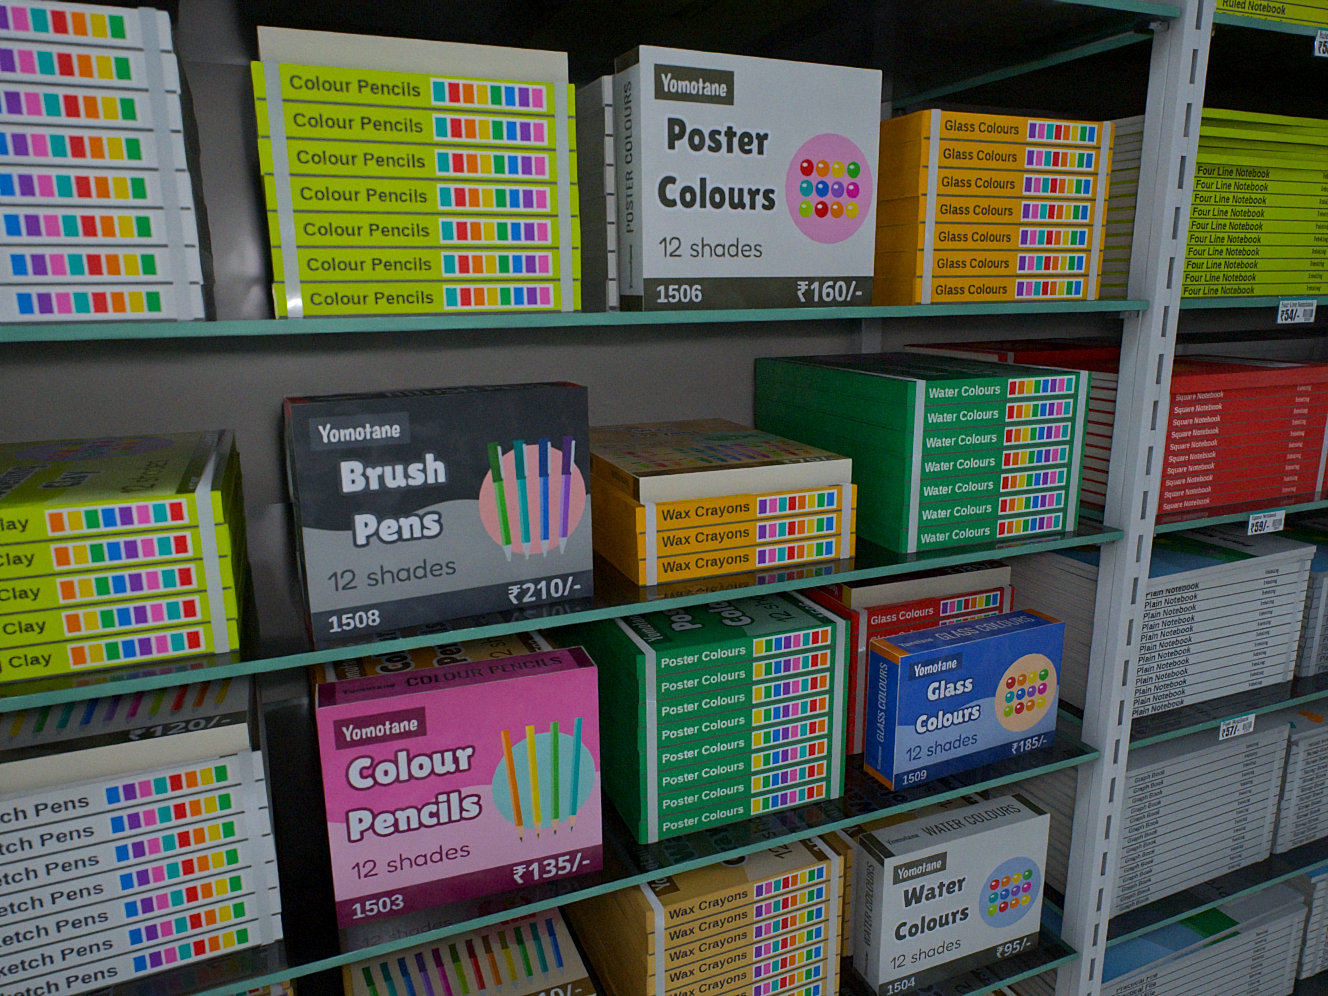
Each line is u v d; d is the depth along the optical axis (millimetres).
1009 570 911
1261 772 1035
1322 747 1074
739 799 765
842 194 677
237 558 628
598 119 677
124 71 491
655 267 626
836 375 830
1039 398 783
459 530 615
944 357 954
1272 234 872
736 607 802
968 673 821
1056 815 1011
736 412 1146
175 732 588
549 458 634
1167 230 769
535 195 591
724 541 707
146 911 594
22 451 691
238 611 584
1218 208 837
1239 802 1029
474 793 659
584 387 635
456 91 561
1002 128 715
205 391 911
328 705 612
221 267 895
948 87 1027
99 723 601
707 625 761
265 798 611
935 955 882
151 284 516
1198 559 951
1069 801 994
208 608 563
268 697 996
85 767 569
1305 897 1159
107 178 498
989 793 1107
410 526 600
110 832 575
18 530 517
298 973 611
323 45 536
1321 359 1176
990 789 1105
